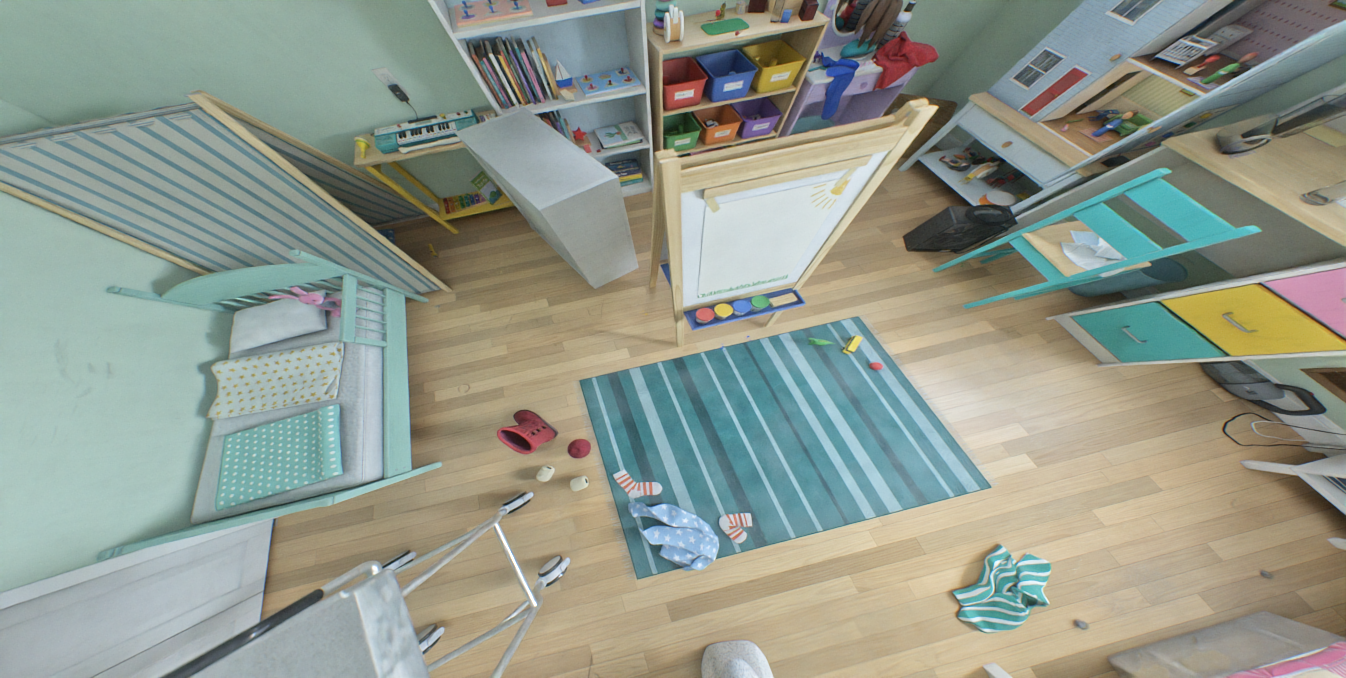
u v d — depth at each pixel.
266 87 1.136
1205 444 1.193
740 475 1.234
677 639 1.040
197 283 1.111
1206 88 0.965
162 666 0.906
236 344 1.196
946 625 1.017
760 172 0.555
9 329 0.870
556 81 1.243
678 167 0.503
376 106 1.281
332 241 1.317
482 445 1.343
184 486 1.053
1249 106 1.048
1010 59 1.525
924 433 1.261
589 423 1.354
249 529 1.178
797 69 1.311
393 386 1.252
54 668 0.770
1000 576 1.041
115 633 0.858
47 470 0.842
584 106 1.470
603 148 1.546
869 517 1.150
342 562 1.188
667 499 1.212
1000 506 1.146
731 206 0.626
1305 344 0.898
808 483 1.208
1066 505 1.136
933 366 1.378
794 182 0.604
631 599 1.092
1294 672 0.792
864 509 1.162
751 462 1.251
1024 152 1.347
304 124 1.285
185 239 1.179
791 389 1.366
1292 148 0.910
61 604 0.806
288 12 0.965
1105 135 1.251
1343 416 1.102
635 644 1.041
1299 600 0.995
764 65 1.390
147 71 1.022
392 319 1.390
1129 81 1.181
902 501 1.166
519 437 1.172
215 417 1.127
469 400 1.432
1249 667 0.940
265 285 1.213
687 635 1.043
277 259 1.330
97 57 0.965
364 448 1.071
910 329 1.458
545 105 1.250
